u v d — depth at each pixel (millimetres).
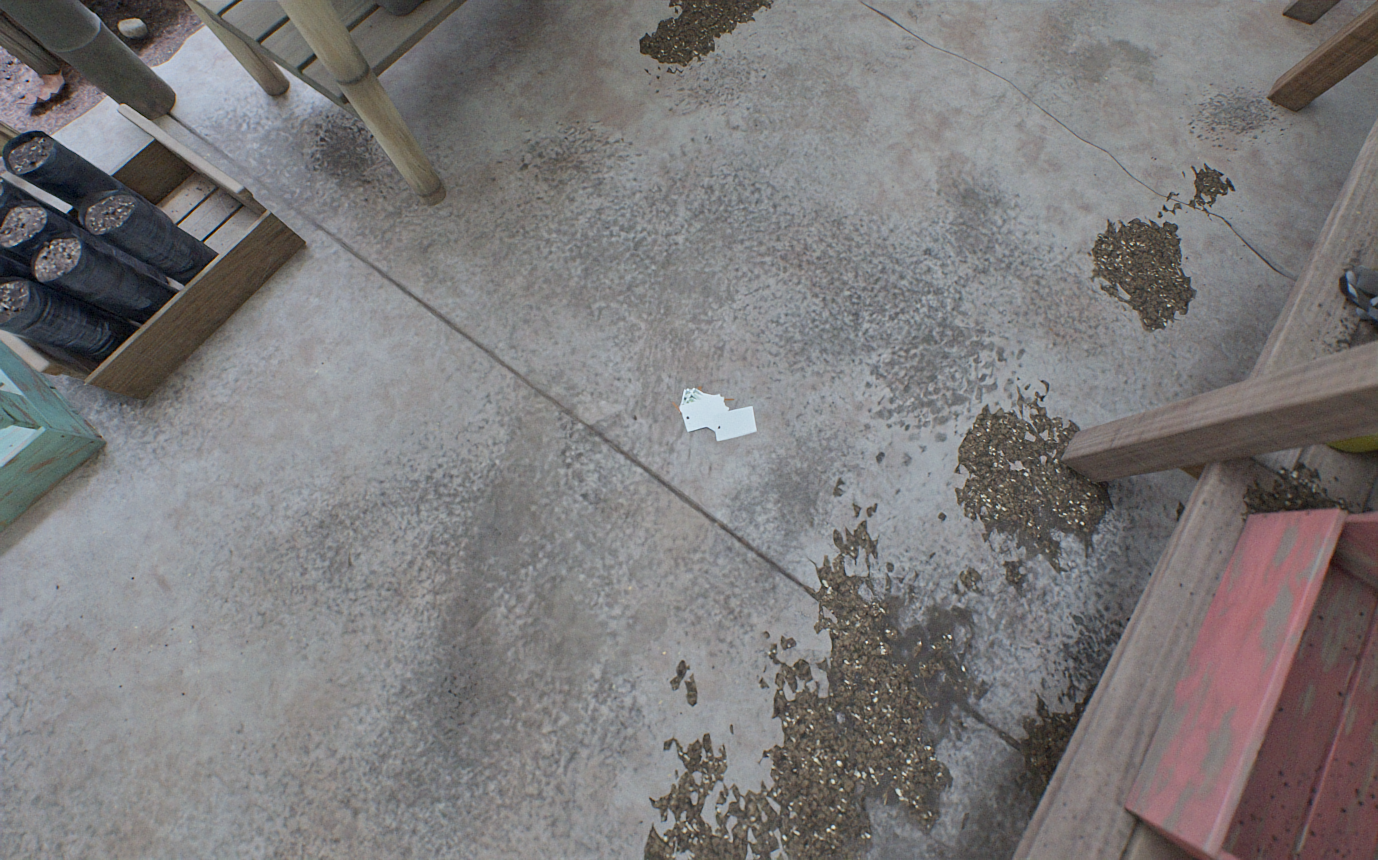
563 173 961
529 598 759
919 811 685
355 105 735
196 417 834
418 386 848
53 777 698
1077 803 525
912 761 700
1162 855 513
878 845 675
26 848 676
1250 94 1008
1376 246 699
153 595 761
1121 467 735
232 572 769
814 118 994
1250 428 557
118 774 699
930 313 882
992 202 941
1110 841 516
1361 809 513
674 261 910
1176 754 510
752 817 684
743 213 937
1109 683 558
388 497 799
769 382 849
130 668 734
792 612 753
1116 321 877
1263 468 618
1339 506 604
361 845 677
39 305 684
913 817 683
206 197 938
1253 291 893
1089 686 726
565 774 698
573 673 731
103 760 703
